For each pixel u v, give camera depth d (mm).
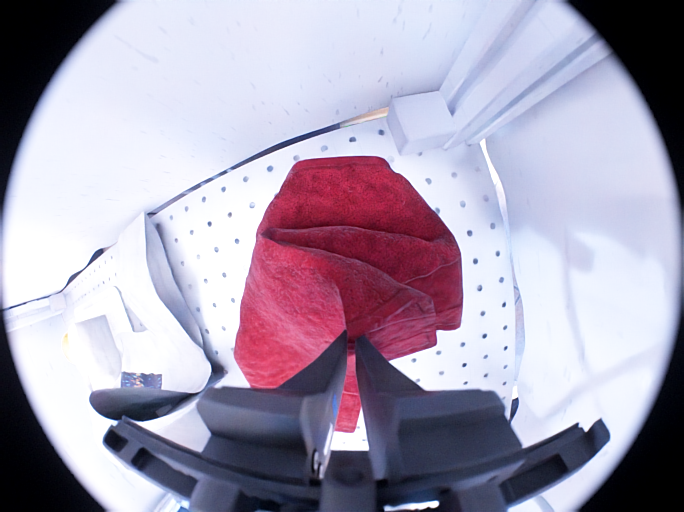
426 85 132
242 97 100
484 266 175
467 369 189
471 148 162
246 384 211
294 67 89
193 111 91
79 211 106
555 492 77
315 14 57
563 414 105
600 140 53
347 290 112
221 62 68
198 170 160
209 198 186
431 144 151
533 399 153
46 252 105
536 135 97
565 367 116
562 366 120
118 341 222
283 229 155
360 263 126
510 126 119
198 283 199
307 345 170
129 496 192
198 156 138
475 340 184
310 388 65
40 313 184
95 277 219
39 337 177
